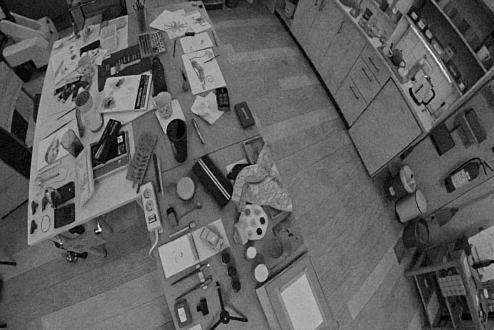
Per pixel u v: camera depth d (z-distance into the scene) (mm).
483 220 1192
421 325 1542
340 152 2138
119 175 733
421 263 1690
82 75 853
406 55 1700
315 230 1691
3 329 638
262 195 741
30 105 1311
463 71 1170
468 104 1201
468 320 1200
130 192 723
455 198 1478
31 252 920
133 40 1045
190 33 1165
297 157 1942
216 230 769
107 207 669
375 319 1478
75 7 1426
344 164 2087
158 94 831
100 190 682
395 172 2204
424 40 1276
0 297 699
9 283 764
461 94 1089
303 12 2355
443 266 1283
